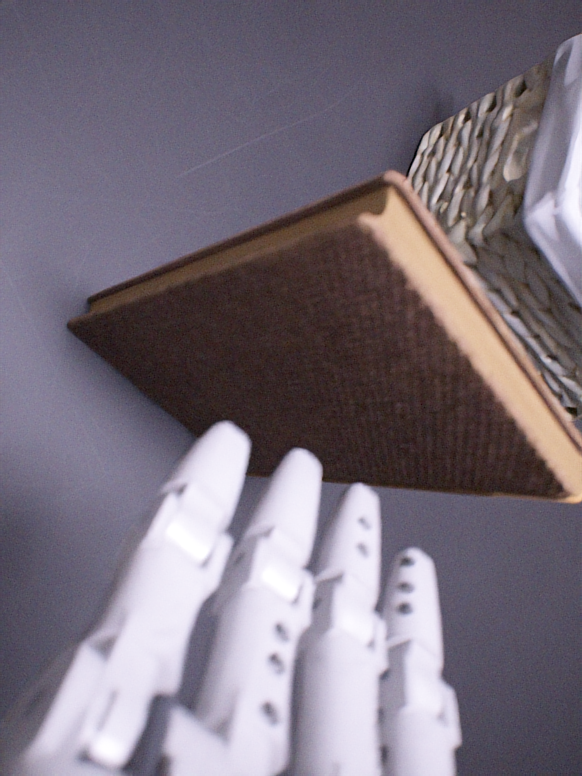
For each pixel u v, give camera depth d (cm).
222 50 35.5
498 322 17.7
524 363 18.6
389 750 11.3
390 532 42.1
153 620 8.6
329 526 14.9
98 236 29.9
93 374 29.3
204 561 10.6
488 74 54.4
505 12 57.1
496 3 56.1
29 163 28.0
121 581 9.3
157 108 32.5
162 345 25.3
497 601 49.9
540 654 53.6
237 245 20.4
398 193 15.5
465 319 17.2
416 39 47.8
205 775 7.1
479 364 17.0
